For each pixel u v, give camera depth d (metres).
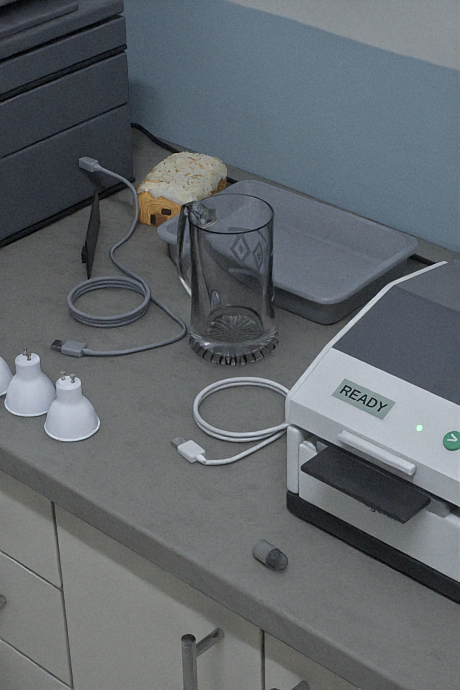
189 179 1.708
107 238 1.695
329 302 1.502
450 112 1.586
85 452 1.366
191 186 1.701
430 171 1.638
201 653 1.277
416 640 1.158
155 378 1.462
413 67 1.595
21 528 1.458
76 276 1.627
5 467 1.388
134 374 1.469
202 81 1.823
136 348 1.499
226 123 1.825
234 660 1.299
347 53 1.649
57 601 1.470
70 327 1.542
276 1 1.688
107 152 1.747
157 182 1.705
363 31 1.621
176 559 1.257
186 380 1.458
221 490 1.317
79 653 1.483
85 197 1.747
